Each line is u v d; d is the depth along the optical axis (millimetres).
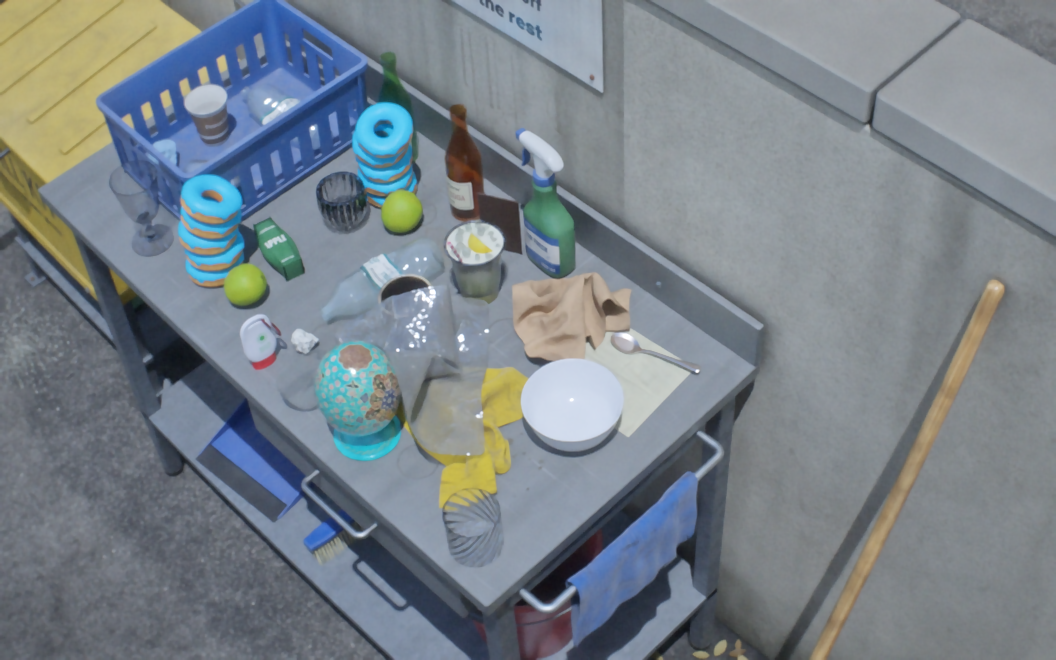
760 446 2487
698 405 2268
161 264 2485
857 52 1868
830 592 2588
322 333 2377
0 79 3078
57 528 3147
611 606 2205
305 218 2553
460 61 2503
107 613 3002
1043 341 1843
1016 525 2090
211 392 3129
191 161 2569
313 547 2800
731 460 2583
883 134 1850
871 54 1865
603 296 2308
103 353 3489
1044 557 2081
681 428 2239
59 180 2631
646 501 2914
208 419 3080
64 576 3062
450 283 2446
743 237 2195
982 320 1852
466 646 2714
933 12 1923
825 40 1885
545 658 2695
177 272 2472
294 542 2872
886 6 1932
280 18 2721
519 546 2102
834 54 1866
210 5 3131
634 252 2386
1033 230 1752
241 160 2465
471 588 2055
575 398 2260
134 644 2952
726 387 2290
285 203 2579
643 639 2719
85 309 3407
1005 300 1855
